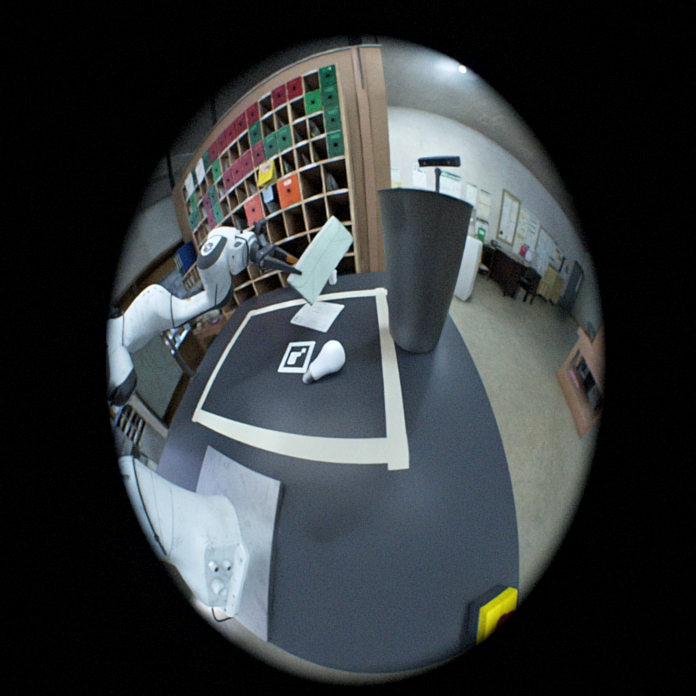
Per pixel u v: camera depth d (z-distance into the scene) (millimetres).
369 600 102
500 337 1507
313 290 407
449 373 321
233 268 275
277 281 1283
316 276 403
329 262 414
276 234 808
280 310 602
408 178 2051
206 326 1168
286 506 198
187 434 268
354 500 204
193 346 1931
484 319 1762
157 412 828
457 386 297
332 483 223
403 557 139
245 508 173
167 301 159
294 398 333
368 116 459
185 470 196
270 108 247
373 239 1081
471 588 67
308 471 237
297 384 356
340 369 369
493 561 78
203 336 1237
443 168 1716
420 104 839
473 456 204
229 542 108
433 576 107
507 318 1741
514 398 984
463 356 344
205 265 212
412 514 177
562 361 919
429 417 270
